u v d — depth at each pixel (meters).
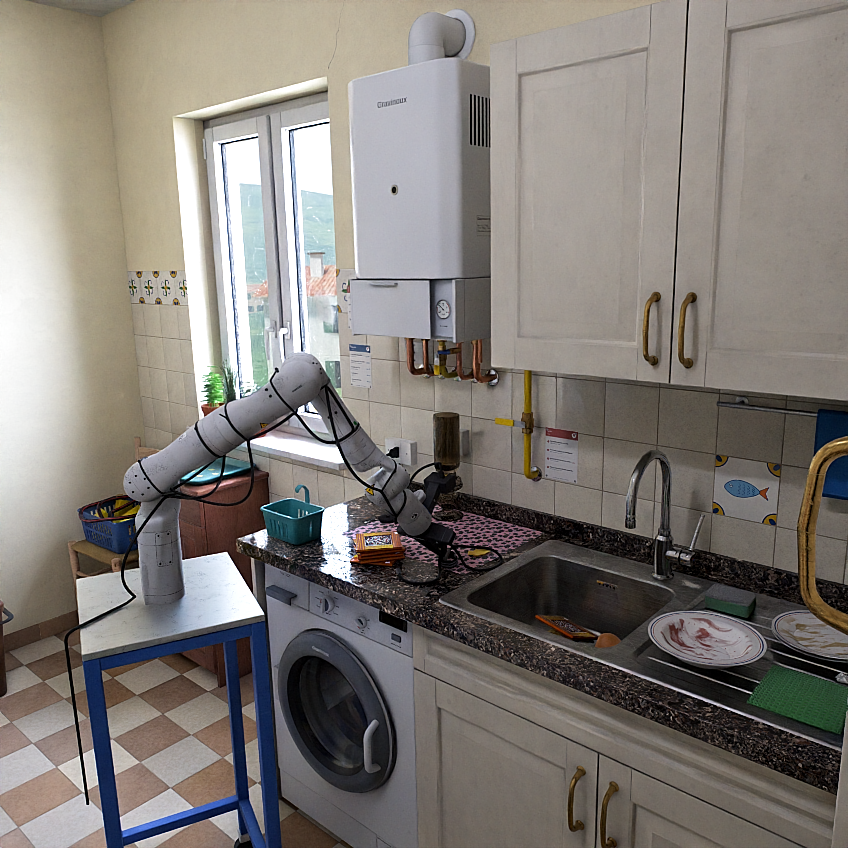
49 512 3.439
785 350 1.375
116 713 2.894
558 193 1.618
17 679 3.148
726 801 1.328
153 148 3.237
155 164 3.248
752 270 1.382
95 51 3.332
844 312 1.294
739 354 1.423
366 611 1.947
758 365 1.403
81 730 2.793
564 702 1.533
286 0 2.538
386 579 1.881
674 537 1.936
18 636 3.400
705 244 1.429
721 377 1.453
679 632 1.552
